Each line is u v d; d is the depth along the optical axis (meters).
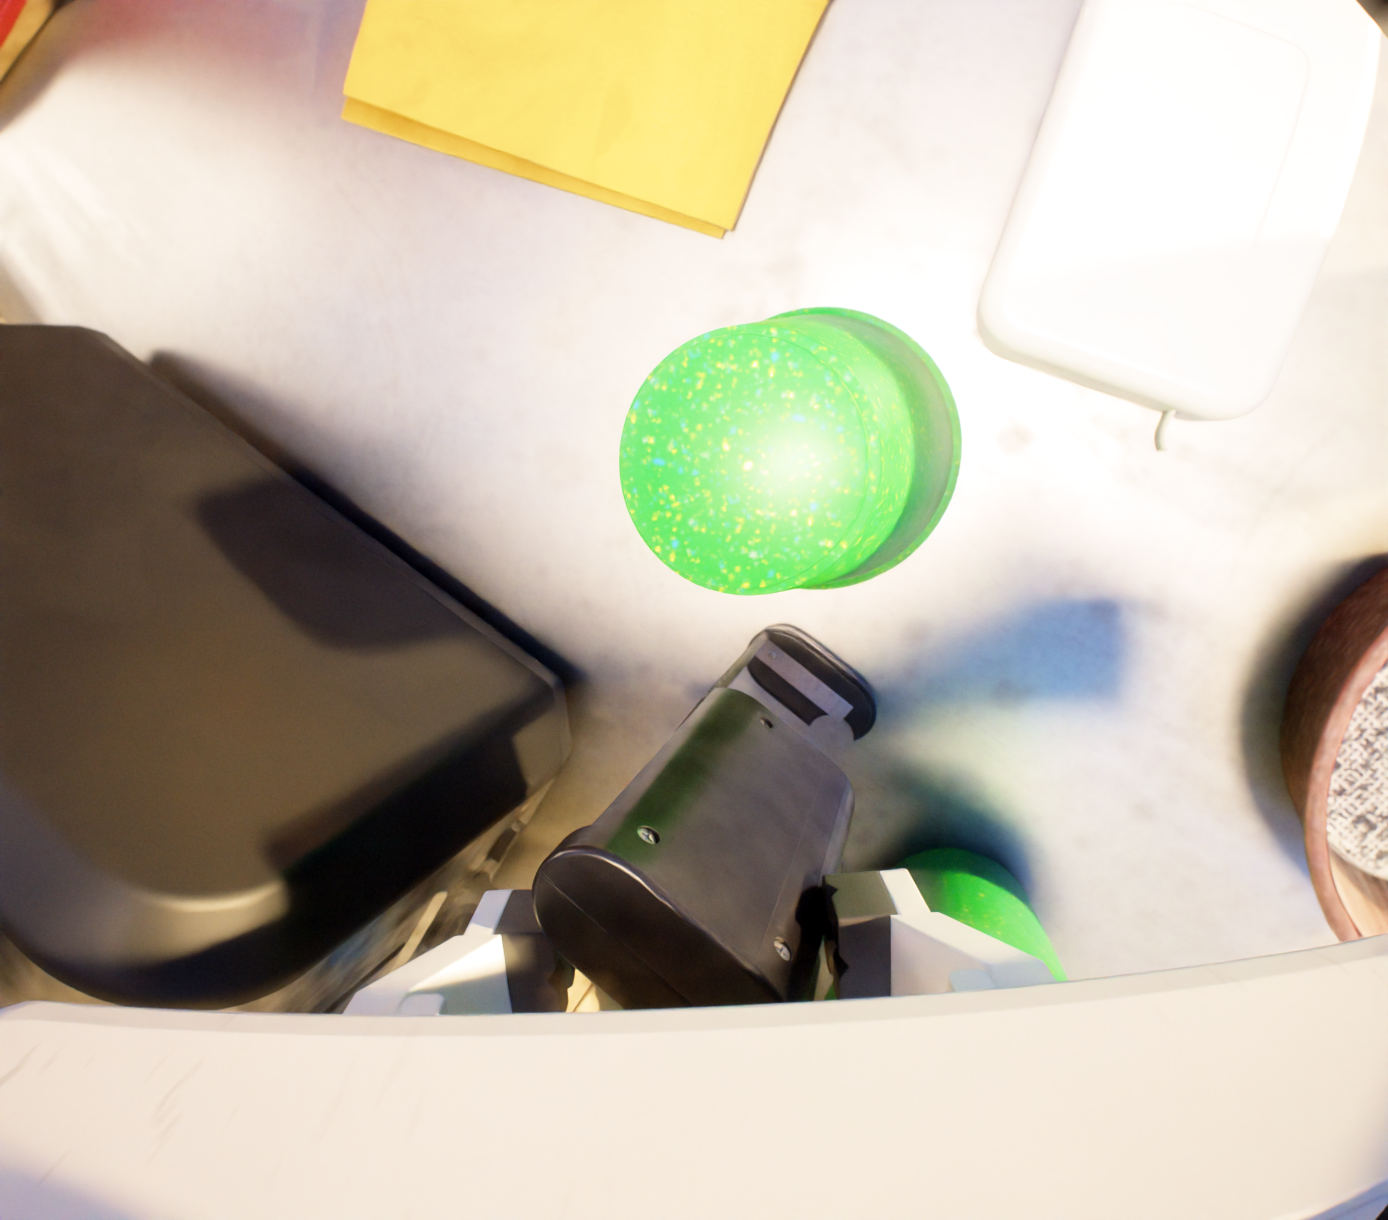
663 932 0.114
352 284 0.280
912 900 0.126
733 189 0.226
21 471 0.209
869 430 0.140
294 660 0.208
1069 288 0.182
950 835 0.253
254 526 0.248
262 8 0.267
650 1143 0.071
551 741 0.258
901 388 0.170
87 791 0.146
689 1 0.217
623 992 0.119
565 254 0.252
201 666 0.189
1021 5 0.196
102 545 0.204
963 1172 0.064
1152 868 0.235
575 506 0.270
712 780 0.146
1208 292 0.172
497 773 0.228
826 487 0.140
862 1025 0.085
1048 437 0.219
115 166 0.304
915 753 0.251
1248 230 0.166
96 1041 0.088
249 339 0.300
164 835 0.148
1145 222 0.173
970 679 0.241
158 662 0.182
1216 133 0.164
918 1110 0.072
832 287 0.229
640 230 0.243
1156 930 0.238
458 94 0.245
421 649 0.240
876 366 0.160
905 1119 0.071
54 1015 0.093
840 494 0.139
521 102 0.239
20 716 0.150
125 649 0.180
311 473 0.303
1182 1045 0.075
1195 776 0.225
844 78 0.215
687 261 0.241
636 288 0.248
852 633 0.249
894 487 0.155
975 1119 0.070
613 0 0.223
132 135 0.298
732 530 0.147
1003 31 0.199
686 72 0.222
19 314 0.341
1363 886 0.204
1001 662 0.237
